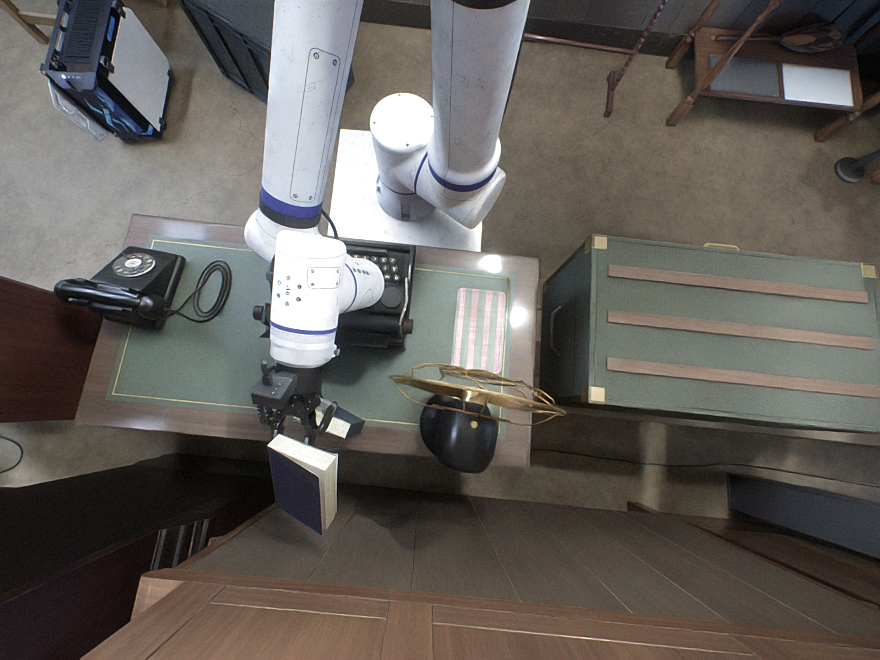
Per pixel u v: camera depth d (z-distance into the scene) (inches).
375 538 33.43
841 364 38.97
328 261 19.96
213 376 34.69
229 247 37.11
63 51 59.00
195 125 72.94
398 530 36.14
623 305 39.40
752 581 32.70
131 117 66.48
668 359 38.46
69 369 36.43
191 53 75.97
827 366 38.88
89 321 37.98
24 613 19.86
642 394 37.68
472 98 21.54
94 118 66.25
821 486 63.96
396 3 74.44
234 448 61.93
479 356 35.77
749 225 72.86
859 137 77.47
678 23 73.11
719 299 39.88
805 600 29.93
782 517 53.52
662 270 39.97
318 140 20.33
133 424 33.68
